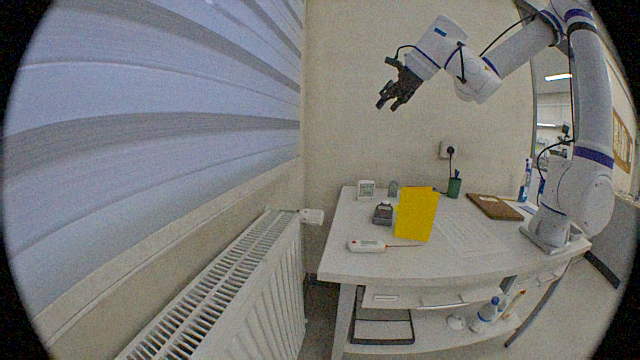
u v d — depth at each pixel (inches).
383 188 37.26
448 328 24.25
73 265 2.55
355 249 17.31
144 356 3.81
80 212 3.03
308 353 27.78
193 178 9.82
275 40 20.17
